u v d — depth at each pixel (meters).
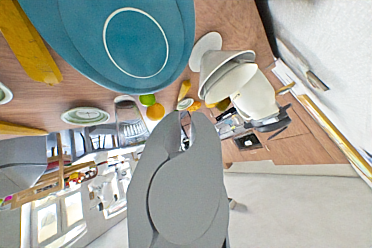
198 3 0.131
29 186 0.753
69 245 2.153
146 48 0.066
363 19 0.076
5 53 0.097
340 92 0.191
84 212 2.454
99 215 2.568
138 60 0.072
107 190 1.041
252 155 1.874
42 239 2.064
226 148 2.364
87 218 2.434
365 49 0.092
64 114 0.185
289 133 1.215
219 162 0.060
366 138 0.238
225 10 0.154
